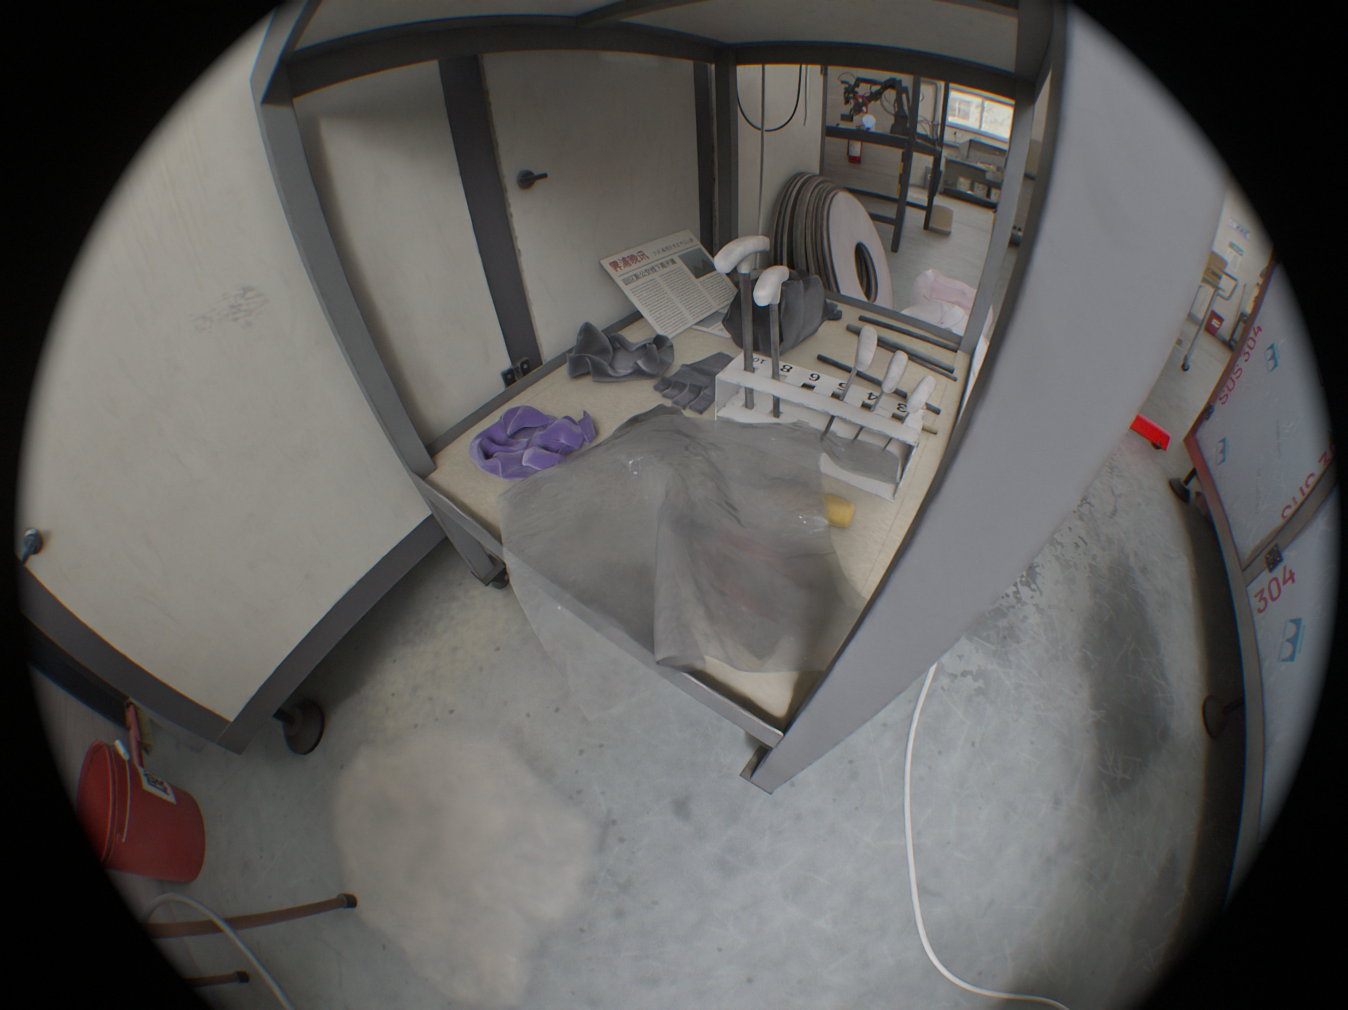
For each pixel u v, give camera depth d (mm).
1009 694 590
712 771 575
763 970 384
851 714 209
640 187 633
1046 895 362
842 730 230
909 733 575
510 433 546
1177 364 1614
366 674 677
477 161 400
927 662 144
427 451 552
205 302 224
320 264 290
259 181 202
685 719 627
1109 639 613
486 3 190
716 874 480
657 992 371
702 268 789
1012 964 306
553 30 308
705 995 365
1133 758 454
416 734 610
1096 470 65
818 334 727
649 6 254
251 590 396
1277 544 313
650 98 519
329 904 359
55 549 123
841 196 1000
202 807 441
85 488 155
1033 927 335
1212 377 1636
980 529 96
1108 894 317
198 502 300
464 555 661
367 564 557
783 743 312
